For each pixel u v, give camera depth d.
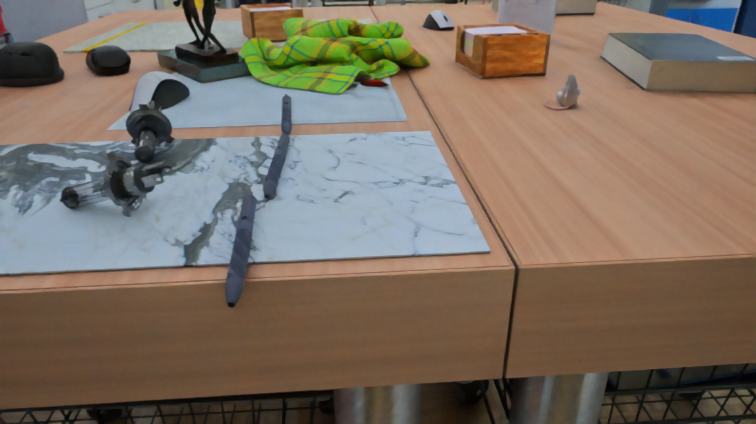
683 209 0.425
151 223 0.407
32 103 0.717
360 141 0.567
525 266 0.354
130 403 0.629
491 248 0.374
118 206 0.433
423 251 0.367
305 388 0.385
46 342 0.351
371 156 0.528
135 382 0.371
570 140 0.571
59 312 0.341
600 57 0.959
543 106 0.686
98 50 0.851
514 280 0.364
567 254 0.366
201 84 0.799
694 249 0.371
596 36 1.159
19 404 0.372
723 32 1.193
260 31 1.076
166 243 0.380
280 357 0.371
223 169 0.501
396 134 0.586
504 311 0.368
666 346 0.393
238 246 0.354
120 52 0.860
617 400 1.281
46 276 0.347
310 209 0.425
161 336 0.355
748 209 0.424
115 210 0.427
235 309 0.350
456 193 0.450
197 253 0.367
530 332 0.378
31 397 0.370
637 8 3.894
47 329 0.346
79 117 0.659
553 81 0.803
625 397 1.289
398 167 0.502
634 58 0.803
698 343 0.394
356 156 0.528
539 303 0.367
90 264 0.356
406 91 0.758
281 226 0.401
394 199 0.441
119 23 1.399
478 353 0.383
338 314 0.358
